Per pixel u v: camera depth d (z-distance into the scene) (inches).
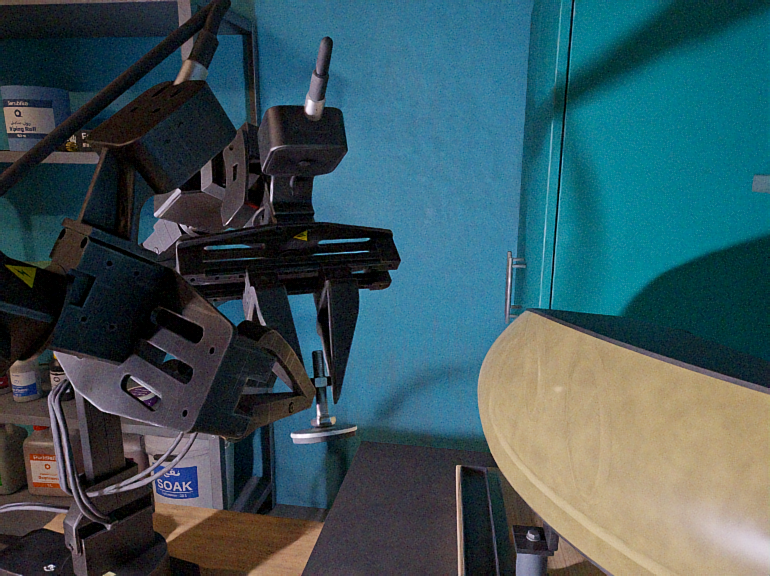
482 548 27.66
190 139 9.46
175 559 33.95
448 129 76.21
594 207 39.66
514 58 72.99
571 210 39.96
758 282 38.94
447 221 78.86
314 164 14.30
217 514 38.68
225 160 17.87
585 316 24.01
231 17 70.14
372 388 86.18
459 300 80.97
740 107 36.89
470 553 27.31
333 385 14.51
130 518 29.40
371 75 76.40
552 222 40.42
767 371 16.26
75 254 9.11
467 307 81.00
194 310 9.13
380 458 37.59
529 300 50.96
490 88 74.23
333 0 75.19
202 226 20.07
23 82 85.03
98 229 9.07
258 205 16.90
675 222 38.99
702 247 39.05
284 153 13.37
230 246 85.11
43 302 8.80
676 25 36.50
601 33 37.30
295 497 92.59
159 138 9.09
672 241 39.29
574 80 38.15
